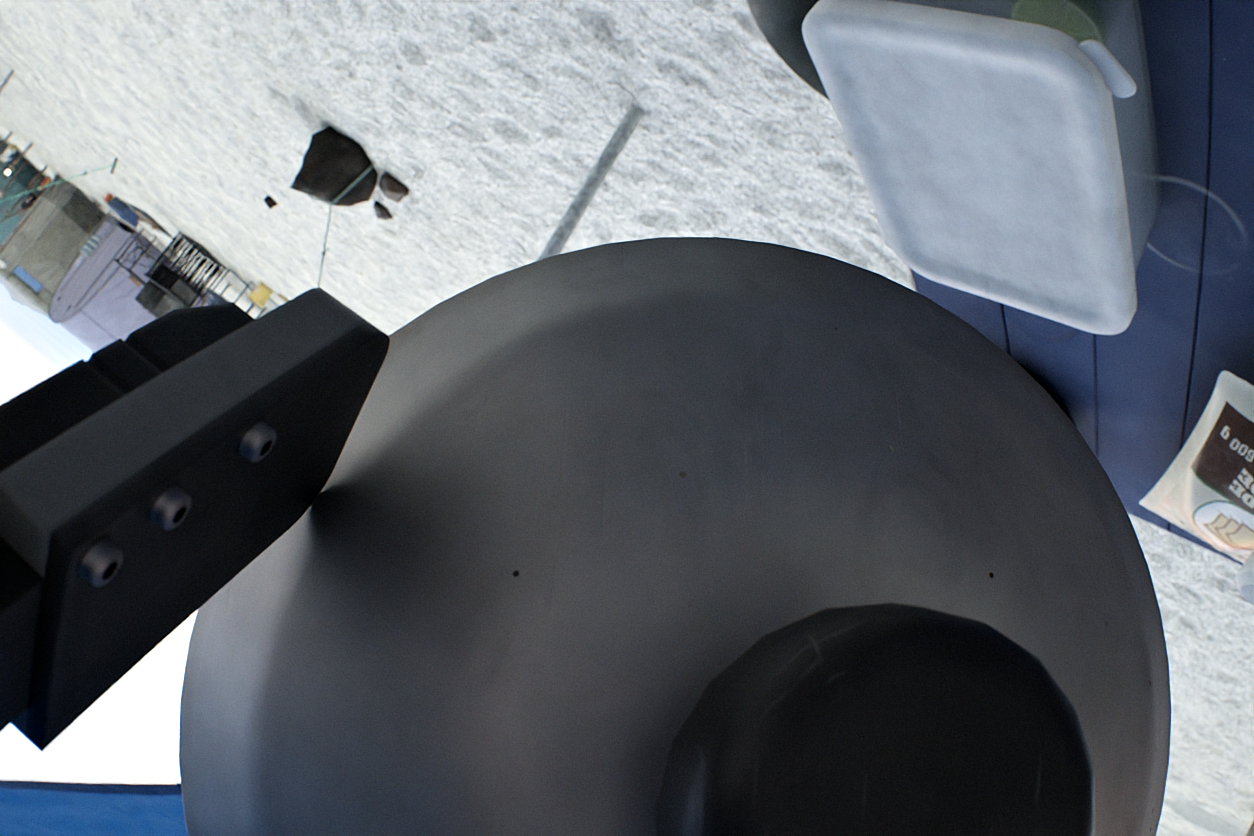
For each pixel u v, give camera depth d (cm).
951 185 50.0
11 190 1797.8
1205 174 48.1
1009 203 48.1
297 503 8.7
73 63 686.9
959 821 5.8
